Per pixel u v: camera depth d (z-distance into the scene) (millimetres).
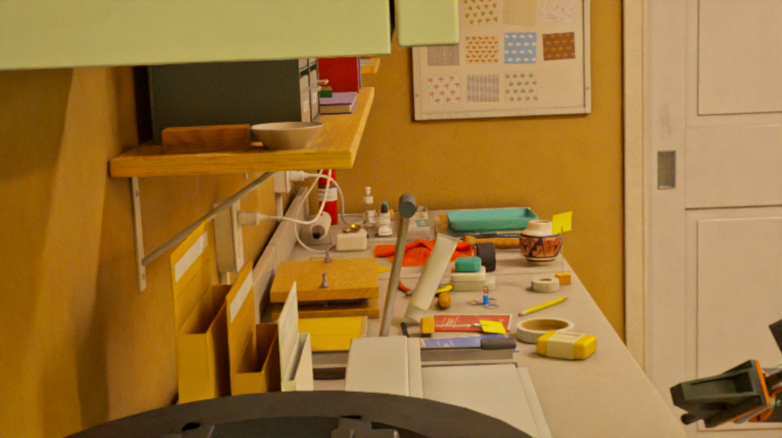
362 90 2149
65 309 1012
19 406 885
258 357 1174
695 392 1134
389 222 2787
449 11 331
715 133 3136
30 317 918
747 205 3169
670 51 3099
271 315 2078
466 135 3121
